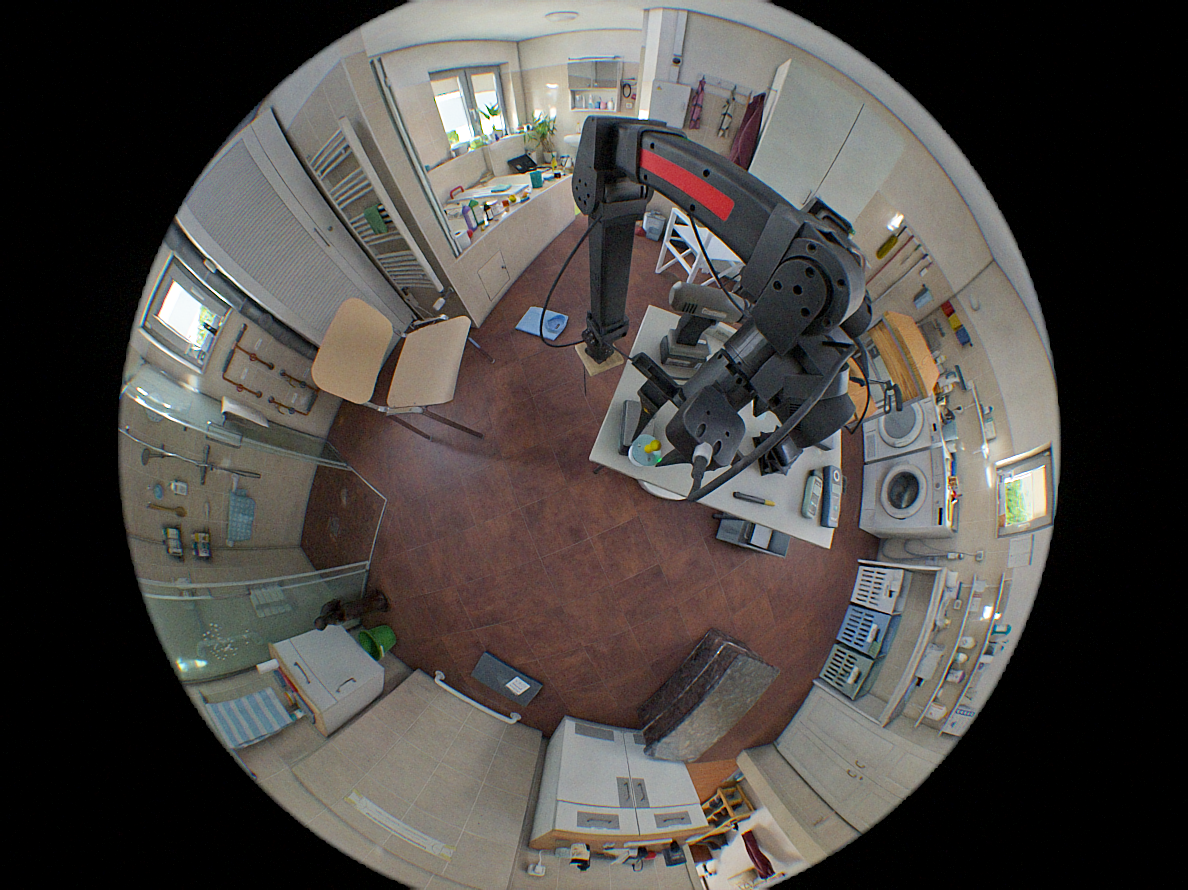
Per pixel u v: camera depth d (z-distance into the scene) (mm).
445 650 977
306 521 1121
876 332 574
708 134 710
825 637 912
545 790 359
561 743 637
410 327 1545
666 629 1042
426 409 880
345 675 423
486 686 924
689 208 111
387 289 1140
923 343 458
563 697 923
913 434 717
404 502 1204
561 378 1394
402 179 411
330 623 565
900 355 471
